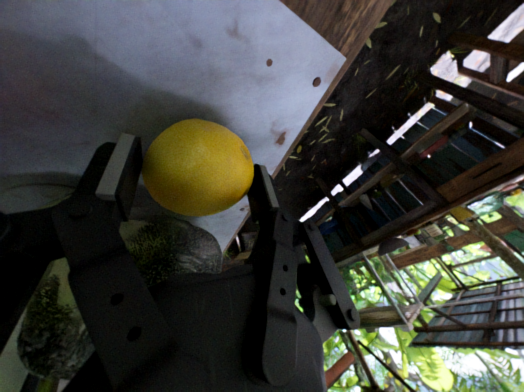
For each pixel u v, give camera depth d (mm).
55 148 85
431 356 2590
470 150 1060
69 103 72
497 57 743
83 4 51
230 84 89
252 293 55
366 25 85
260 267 79
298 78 98
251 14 68
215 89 89
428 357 2604
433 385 2203
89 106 76
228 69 83
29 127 73
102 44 61
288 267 63
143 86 77
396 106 1192
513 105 1752
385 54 834
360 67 858
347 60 98
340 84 910
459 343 1618
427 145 1068
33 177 93
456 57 974
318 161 1477
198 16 63
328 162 1541
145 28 61
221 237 267
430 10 710
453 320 1759
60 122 76
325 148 1355
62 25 53
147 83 76
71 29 55
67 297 77
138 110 85
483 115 1725
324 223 1771
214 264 137
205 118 101
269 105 107
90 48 60
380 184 1314
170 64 74
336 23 80
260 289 58
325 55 91
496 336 1533
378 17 83
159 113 90
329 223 1727
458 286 3192
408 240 2292
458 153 1113
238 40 74
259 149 137
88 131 84
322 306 74
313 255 83
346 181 2010
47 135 79
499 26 871
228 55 78
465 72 1038
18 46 53
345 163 1651
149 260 99
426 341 1960
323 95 114
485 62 1078
